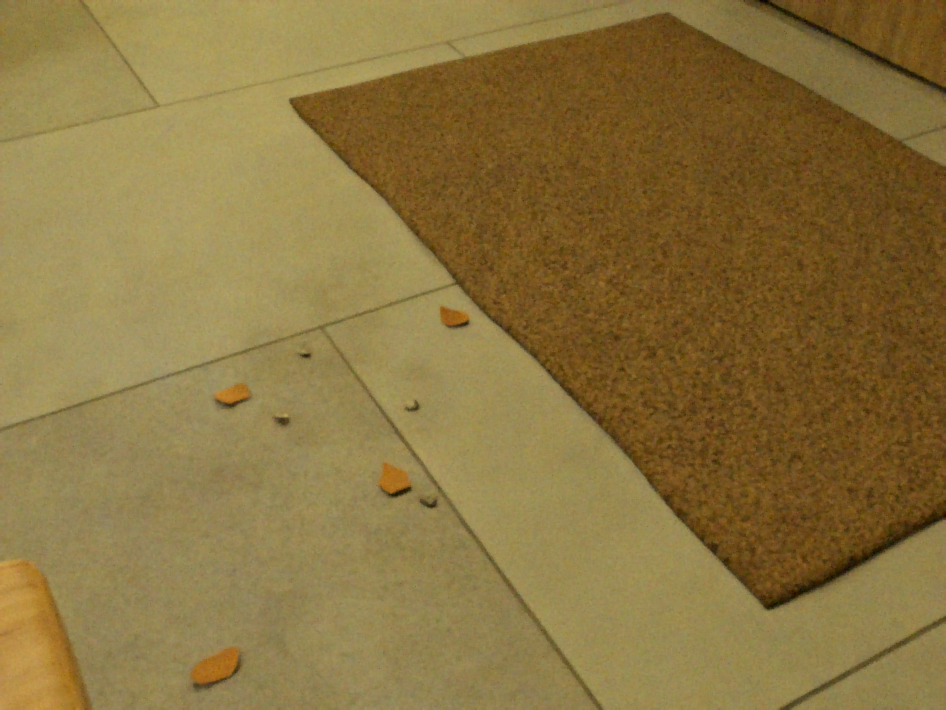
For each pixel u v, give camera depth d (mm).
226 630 719
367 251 1068
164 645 709
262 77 1375
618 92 1331
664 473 820
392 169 1178
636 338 953
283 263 1052
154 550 772
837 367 923
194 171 1190
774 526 780
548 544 776
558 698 679
